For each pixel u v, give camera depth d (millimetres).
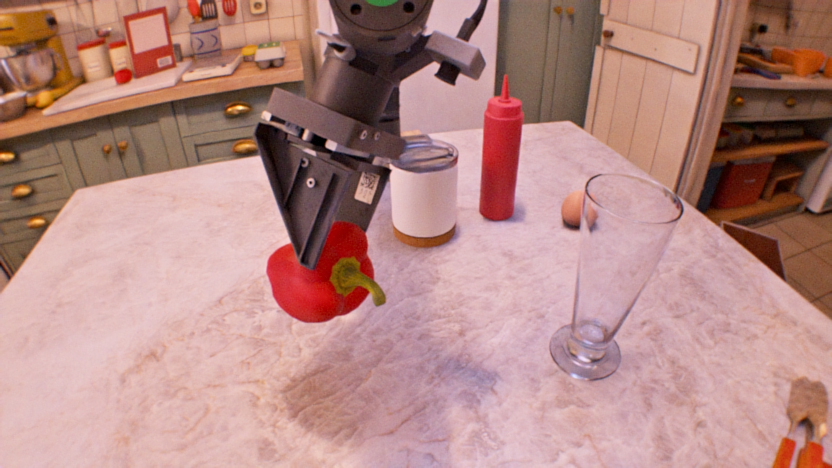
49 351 408
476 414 370
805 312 440
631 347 424
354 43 257
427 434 354
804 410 320
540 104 1849
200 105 1345
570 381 394
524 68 1737
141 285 514
